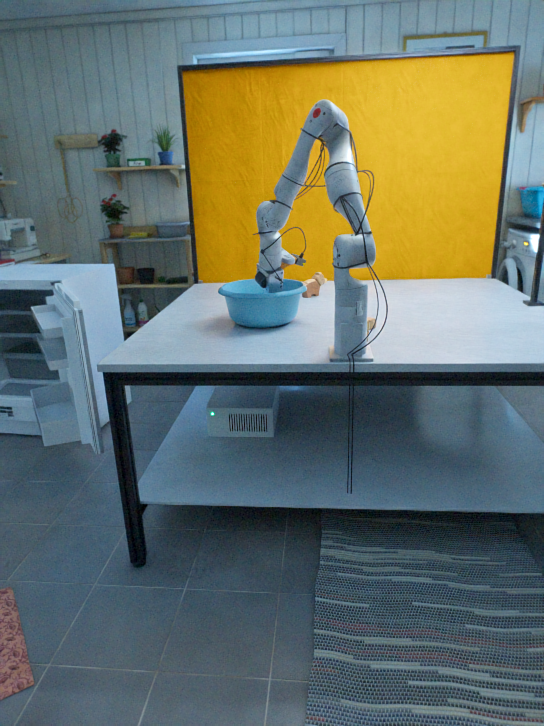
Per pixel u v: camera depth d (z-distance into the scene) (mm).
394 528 1900
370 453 1971
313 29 3553
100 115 3870
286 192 1567
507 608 1530
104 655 1430
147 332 1829
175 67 3715
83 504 2124
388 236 2579
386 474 1826
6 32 3750
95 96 3831
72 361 1969
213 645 1449
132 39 3684
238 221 2620
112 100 3828
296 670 1366
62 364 1971
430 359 1452
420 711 1243
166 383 1525
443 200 2497
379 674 1340
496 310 1958
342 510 2010
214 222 2626
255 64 2358
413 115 2390
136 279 4256
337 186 1427
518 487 1722
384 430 2149
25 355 2772
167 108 3809
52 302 2330
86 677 1367
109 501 2138
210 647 1443
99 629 1516
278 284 1769
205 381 1511
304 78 2382
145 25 3647
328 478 1815
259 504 1685
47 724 1250
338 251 1384
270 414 2091
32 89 3858
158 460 1976
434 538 1839
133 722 1247
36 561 1805
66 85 3826
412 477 1802
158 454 2021
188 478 1846
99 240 3895
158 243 4141
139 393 3260
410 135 2419
